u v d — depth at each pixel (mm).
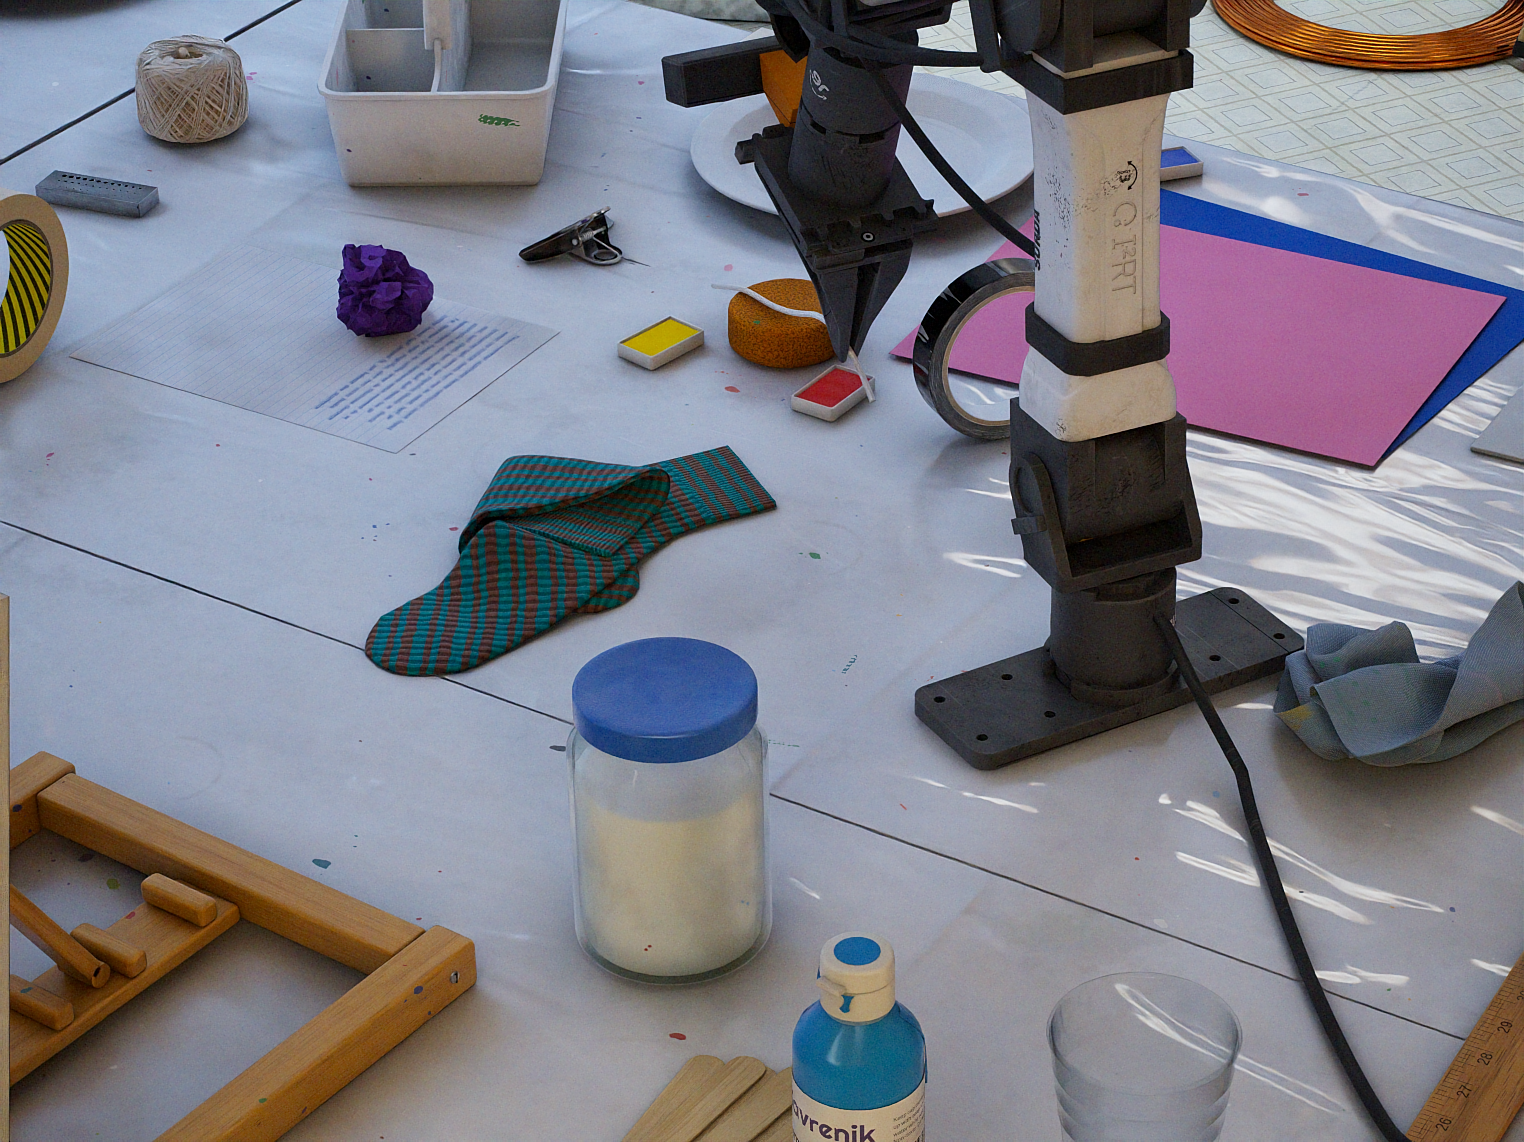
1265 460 2209
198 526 2170
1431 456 2210
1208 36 4478
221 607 2098
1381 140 4238
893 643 2055
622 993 1806
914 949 1830
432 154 2510
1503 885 1864
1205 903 1856
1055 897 1863
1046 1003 1794
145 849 1873
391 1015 1763
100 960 1804
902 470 2207
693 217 2483
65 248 2334
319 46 2719
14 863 1902
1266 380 2282
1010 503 2174
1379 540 2133
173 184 2538
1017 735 1961
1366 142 4234
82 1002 1784
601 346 2339
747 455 2225
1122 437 1949
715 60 2217
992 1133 1716
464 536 2127
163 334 2362
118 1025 1794
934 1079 1749
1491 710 1975
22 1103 1747
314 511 2181
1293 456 2212
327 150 2577
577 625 2076
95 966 1785
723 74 2221
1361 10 4532
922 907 1858
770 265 2424
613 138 2584
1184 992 1798
